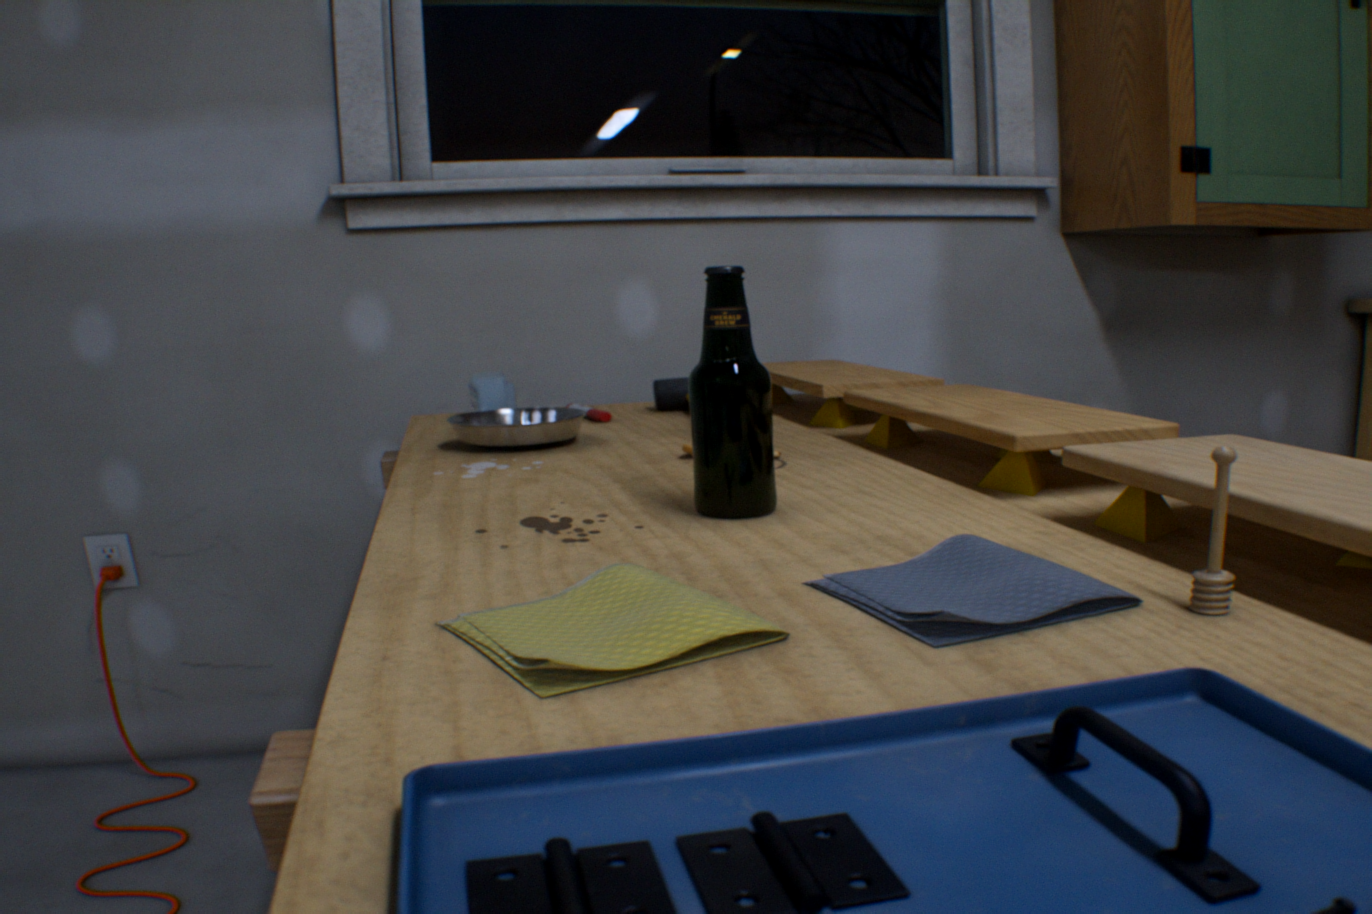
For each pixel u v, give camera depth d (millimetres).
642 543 692
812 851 294
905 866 287
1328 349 1951
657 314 1641
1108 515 688
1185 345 1872
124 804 1469
